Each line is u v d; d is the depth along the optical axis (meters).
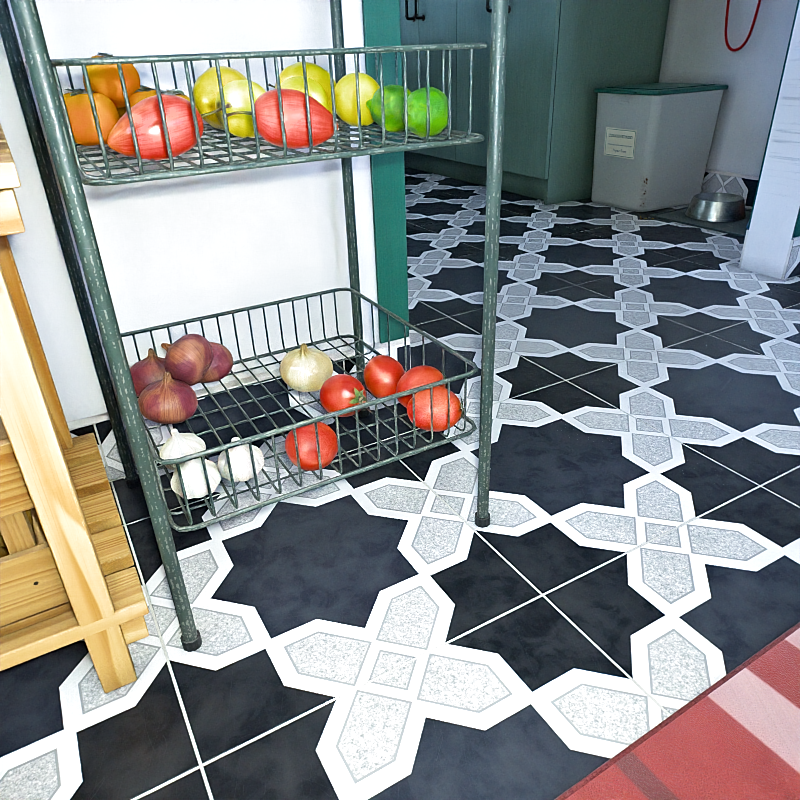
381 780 0.589
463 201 2.732
